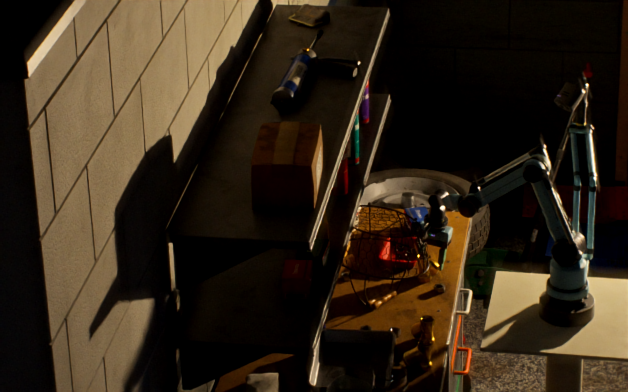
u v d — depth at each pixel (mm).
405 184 6459
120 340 4025
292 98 4925
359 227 5816
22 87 3284
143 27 4098
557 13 7567
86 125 3684
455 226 5806
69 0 3510
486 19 7626
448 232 5434
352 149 5262
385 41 7736
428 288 5461
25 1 3511
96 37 3726
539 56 7661
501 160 7457
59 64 3485
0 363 3549
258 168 4386
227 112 4946
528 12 7585
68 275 3607
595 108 7724
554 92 7721
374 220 5298
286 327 4494
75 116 3604
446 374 5556
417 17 7668
